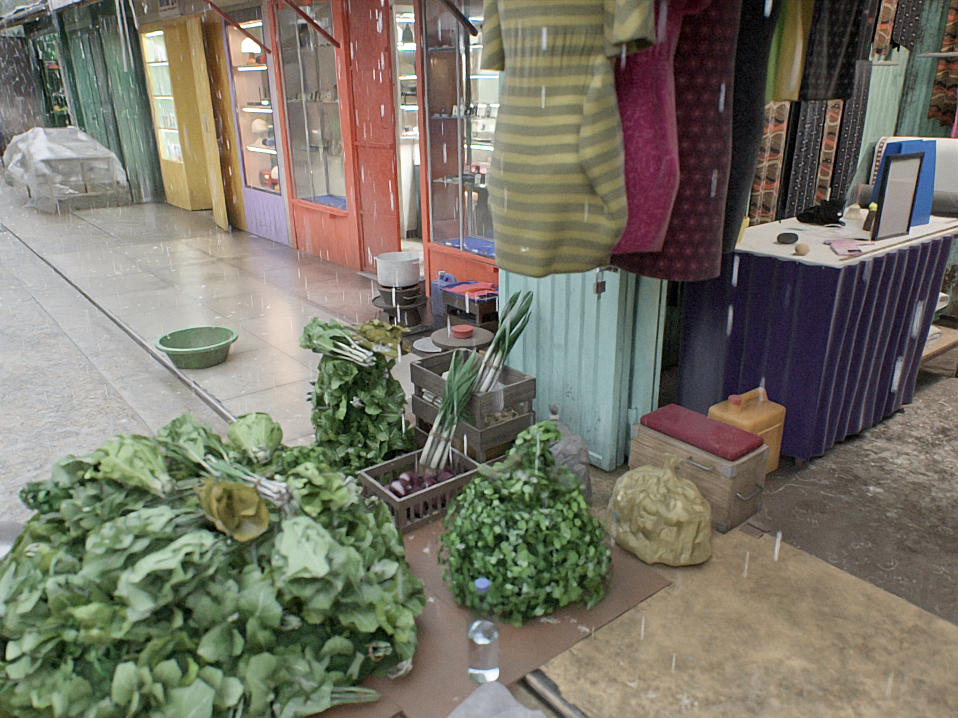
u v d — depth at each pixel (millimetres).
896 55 4434
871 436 3094
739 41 2025
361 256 5896
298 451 2145
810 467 2851
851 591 2162
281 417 3333
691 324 3050
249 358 4065
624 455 2950
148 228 7855
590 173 1686
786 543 2390
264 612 1670
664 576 2230
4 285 5686
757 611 2082
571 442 2532
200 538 1721
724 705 1773
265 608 1669
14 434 3245
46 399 3598
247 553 1871
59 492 1978
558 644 1958
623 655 1926
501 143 1844
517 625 2007
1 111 14797
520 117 1775
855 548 2359
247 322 4689
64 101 15351
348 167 5699
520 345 3022
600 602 2114
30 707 1663
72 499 1980
